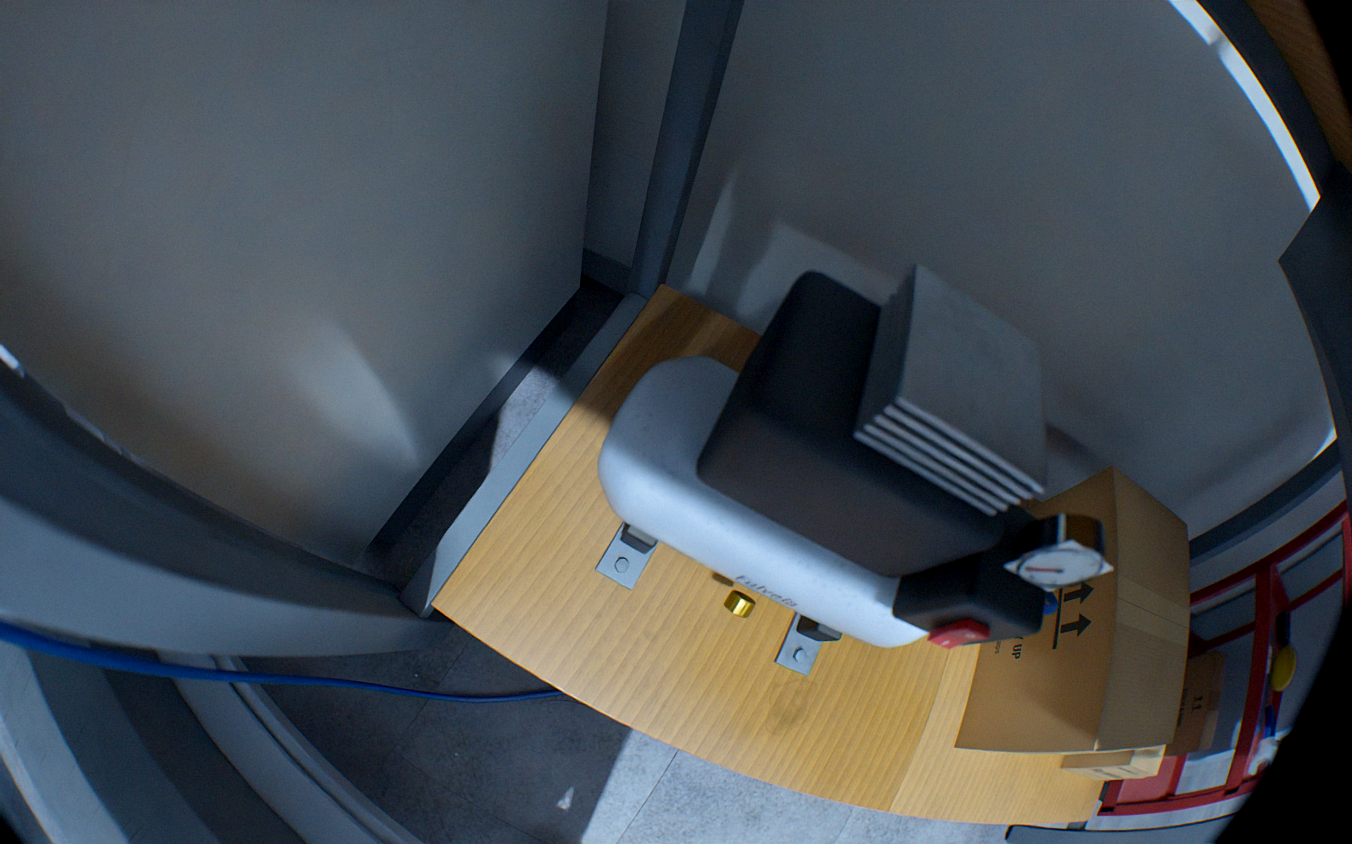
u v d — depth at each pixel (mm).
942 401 157
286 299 249
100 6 63
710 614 395
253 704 264
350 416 365
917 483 179
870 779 295
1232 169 146
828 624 303
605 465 334
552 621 377
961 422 152
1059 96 270
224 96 147
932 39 318
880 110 403
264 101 169
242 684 271
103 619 65
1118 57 198
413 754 405
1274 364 165
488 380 605
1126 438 428
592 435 485
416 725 429
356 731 406
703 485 294
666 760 442
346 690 435
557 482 453
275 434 285
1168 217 245
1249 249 162
